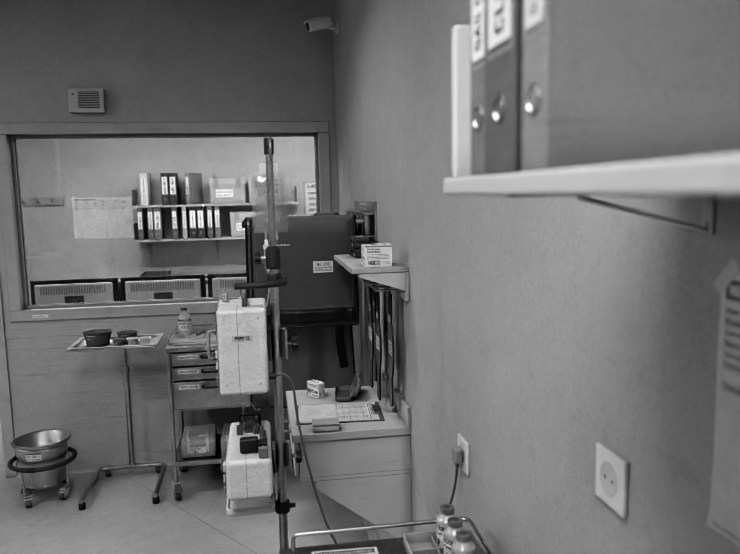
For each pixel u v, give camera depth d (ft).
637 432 3.117
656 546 3.000
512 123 1.841
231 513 5.993
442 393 6.539
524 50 1.773
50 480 12.938
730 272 2.450
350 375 10.846
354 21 11.158
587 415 3.597
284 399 10.854
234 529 11.789
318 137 14.322
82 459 14.391
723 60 1.708
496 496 5.097
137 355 14.318
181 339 13.307
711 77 1.708
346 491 8.018
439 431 6.712
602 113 1.672
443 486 6.644
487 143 2.040
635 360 3.109
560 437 3.940
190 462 13.010
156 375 14.428
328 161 14.405
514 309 4.579
